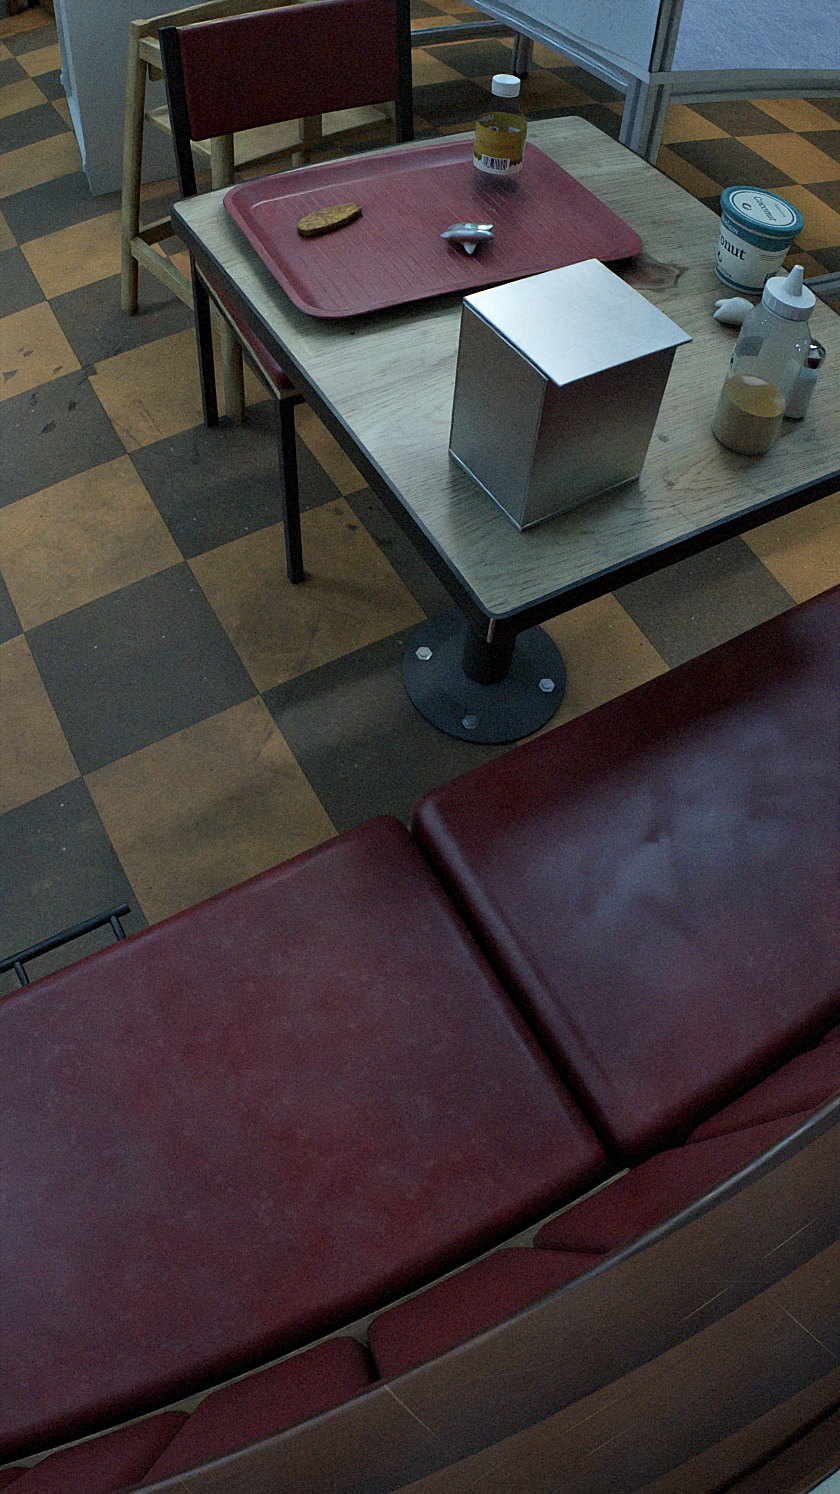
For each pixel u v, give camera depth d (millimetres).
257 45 1258
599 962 951
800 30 1433
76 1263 793
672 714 1087
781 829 1024
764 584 1771
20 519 1788
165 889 1458
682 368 939
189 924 956
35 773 1539
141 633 1670
